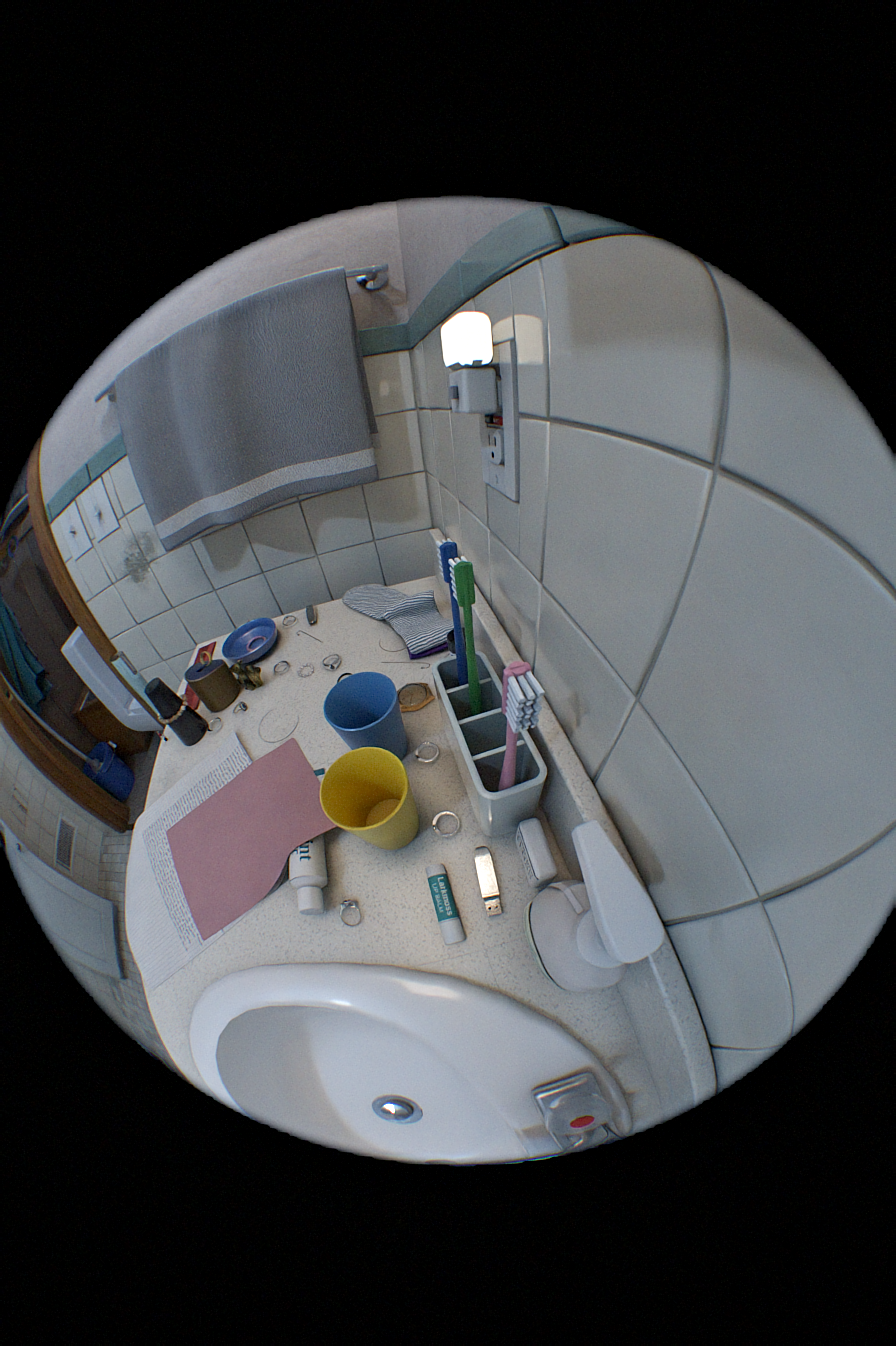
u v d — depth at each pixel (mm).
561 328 96
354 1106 143
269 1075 136
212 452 313
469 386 164
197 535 449
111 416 212
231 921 219
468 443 274
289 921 227
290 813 284
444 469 391
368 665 440
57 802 714
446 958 208
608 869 109
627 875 106
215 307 170
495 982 192
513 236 59
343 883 254
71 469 219
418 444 471
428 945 216
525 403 157
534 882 222
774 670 73
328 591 619
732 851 97
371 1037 225
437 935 222
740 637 84
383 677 304
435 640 426
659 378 71
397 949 214
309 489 431
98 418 192
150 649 553
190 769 340
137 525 381
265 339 240
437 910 225
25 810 444
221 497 364
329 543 552
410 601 471
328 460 395
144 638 531
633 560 126
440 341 236
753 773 86
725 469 69
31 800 517
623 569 135
